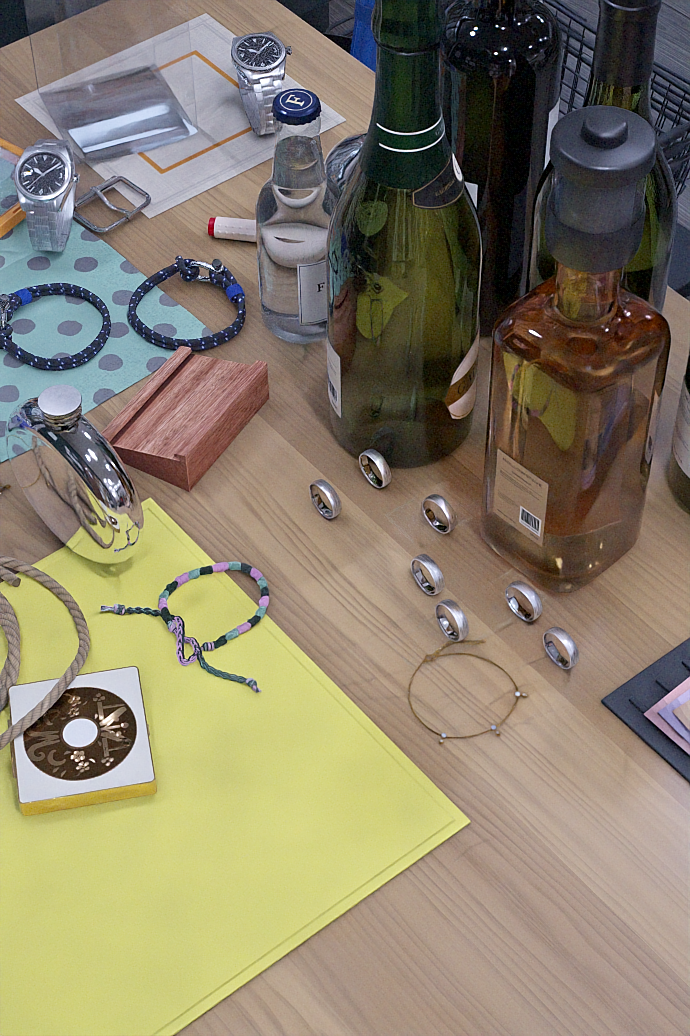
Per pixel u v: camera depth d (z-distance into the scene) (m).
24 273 1.252
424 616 1.060
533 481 1.013
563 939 0.926
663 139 2.343
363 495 1.120
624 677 1.030
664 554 1.087
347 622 1.057
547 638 1.035
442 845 0.962
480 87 1.063
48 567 1.084
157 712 1.016
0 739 0.985
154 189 1.308
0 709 1.013
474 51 1.055
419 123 0.974
